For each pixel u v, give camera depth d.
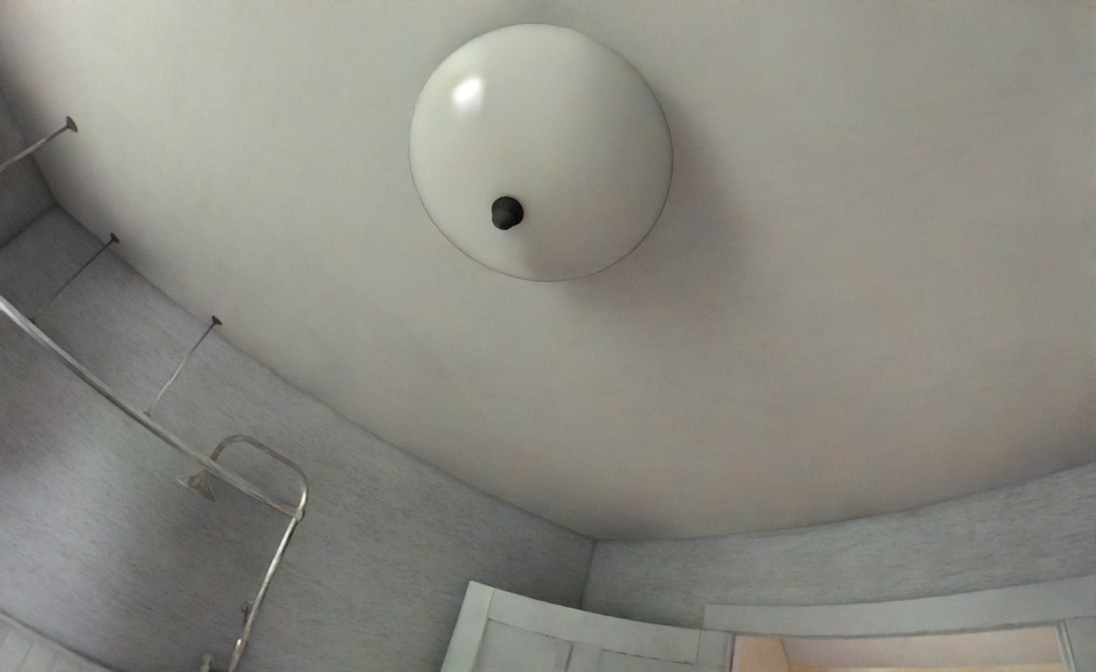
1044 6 0.119
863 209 0.335
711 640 1.072
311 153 0.476
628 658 1.103
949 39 0.180
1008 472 0.593
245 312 0.955
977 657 1.502
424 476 1.526
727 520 1.232
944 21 0.172
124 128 0.488
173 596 0.773
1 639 0.376
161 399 0.972
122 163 0.573
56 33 0.316
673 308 0.540
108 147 0.539
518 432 1.024
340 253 0.637
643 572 1.589
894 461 0.689
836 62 0.242
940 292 0.363
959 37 0.174
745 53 0.269
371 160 0.468
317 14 0.314
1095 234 0.205
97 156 0.570
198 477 0.700
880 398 0.549
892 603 0.742
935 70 0.204
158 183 0.601
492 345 0.733
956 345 0.409
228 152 0.500
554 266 0.397
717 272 0.469
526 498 1.572
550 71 0.265
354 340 0.877
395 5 0.302
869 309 0.428
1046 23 0.126
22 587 0.472
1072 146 0.172
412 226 0.547
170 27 0.324
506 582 1.550
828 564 0.995
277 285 0.784
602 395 0.770
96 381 0.446
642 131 0.294
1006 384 0.416
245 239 0.679
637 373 0.683
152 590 0.737
